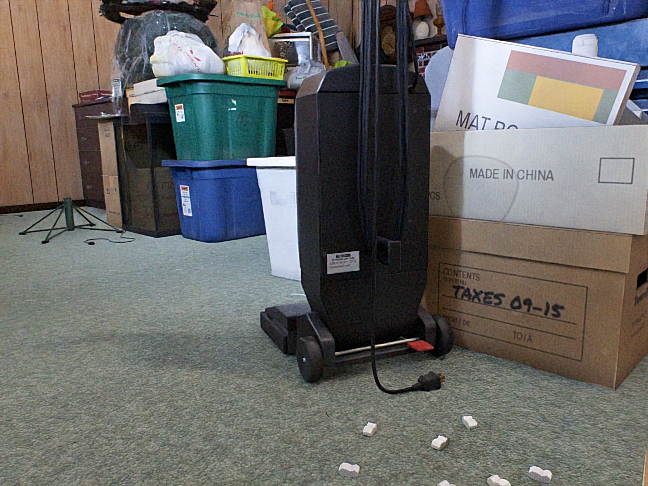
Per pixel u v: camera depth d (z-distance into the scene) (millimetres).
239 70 2505
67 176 4116
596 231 953
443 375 1055
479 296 1145
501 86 1076
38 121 3924
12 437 859
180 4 2742
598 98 946
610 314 961
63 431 874
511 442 817
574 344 1016
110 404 963
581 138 953
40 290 1747
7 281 1875
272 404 951
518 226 1054
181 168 2536
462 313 1182
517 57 1043
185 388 1021
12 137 3816
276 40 4058
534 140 1014
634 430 843
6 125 3780
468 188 1130
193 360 1153
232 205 2559
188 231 2623
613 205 931
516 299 1086
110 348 1231
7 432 875
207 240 2529
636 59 1139
